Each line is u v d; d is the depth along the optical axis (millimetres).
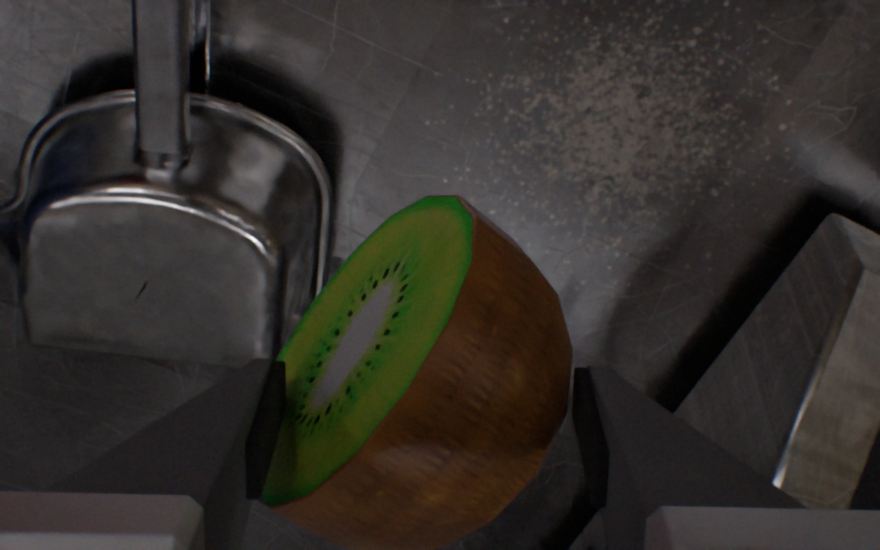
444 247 206
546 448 206
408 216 225
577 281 541
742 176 516
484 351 192
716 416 519
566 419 576
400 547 203
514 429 197
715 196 520
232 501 178
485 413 193
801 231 527
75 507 146
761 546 140
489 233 203
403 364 194
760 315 521
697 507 148
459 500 197
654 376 564
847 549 140
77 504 146
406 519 197
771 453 471
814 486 468
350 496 194
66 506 146
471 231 201
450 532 203
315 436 204
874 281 476
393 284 214
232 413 190
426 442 191
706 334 552
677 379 564
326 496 194
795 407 470
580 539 586
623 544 173
